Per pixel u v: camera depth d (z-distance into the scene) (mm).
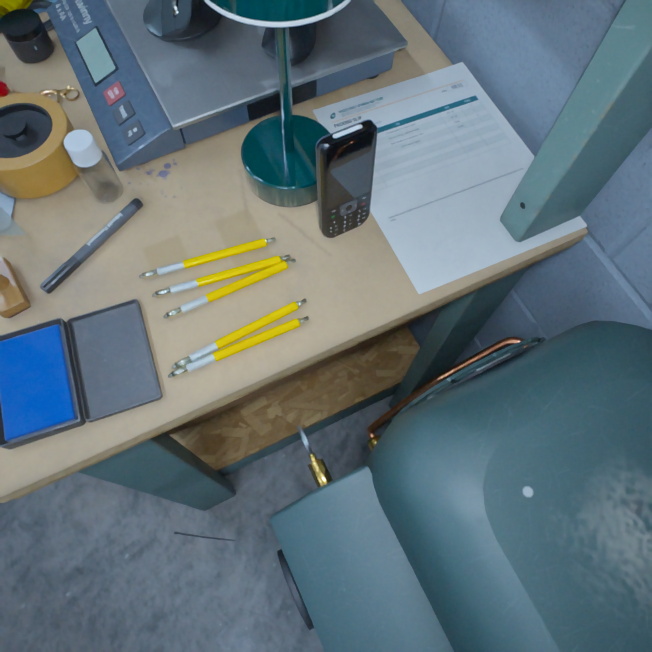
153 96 574
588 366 359
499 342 556
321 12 360
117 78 594
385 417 663
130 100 580
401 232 562
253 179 551
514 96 640
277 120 579
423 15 743
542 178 478
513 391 353
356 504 378
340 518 374
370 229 564
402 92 646
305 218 568
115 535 1224
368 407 1361
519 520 315
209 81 569
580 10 507
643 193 526
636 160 518
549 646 289
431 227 566
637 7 332
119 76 594
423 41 685
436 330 857
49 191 561
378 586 357
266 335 502
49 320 496
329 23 611
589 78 387
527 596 298
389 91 646
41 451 462
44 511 1243
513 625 296
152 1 601
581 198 524
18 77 646
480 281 543
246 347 500
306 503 381
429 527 322
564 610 295
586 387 350
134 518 1240
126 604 1167
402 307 526
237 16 359
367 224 566
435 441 339
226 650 1135
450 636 331
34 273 534
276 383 960
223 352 494
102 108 590
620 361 360
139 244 551
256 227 562
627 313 613
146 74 573
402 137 617
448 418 346
